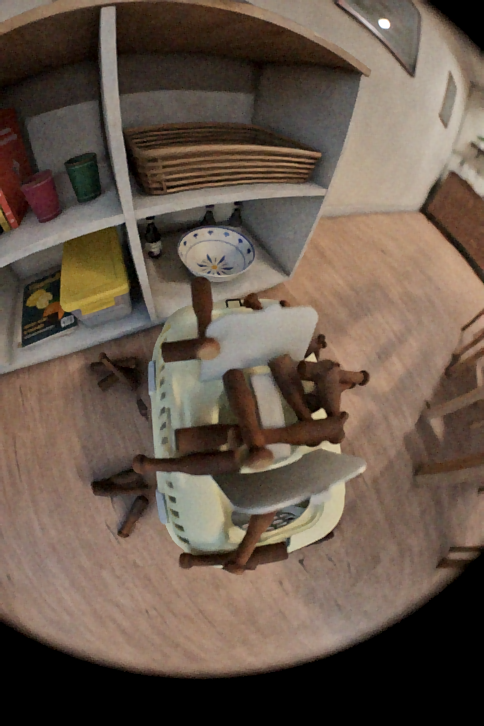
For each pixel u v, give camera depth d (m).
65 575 0.163
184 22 0.137
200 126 0.516
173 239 0.829
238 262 0.718
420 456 0.365
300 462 0.201
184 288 0.683
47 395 0.519
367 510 0.305
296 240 0.636
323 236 1.046
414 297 0.822
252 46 0.238
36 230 0.305
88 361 0.600
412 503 0.258
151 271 0.722
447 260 1.163
